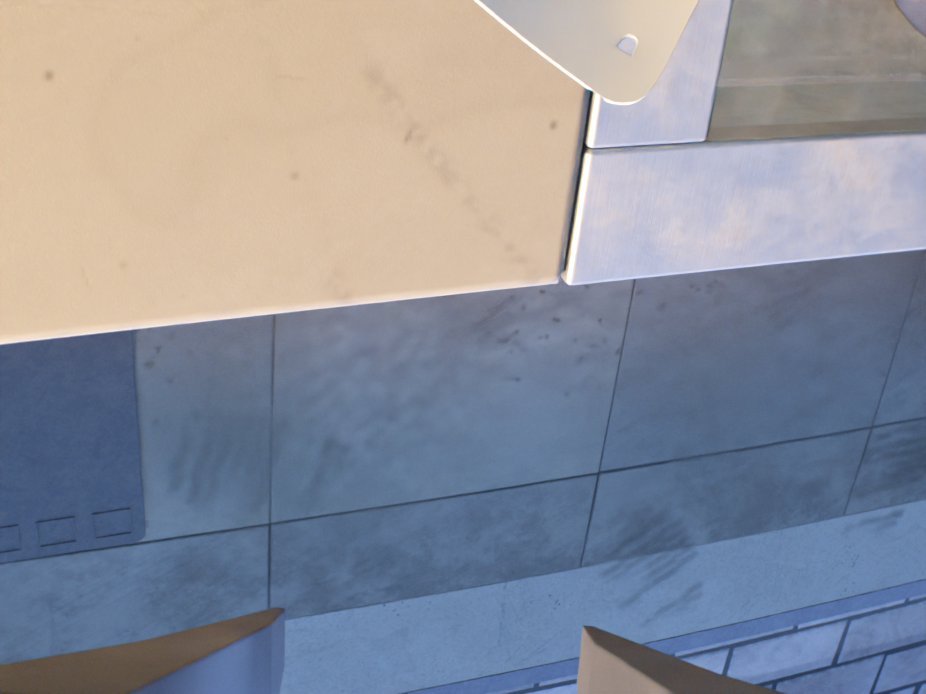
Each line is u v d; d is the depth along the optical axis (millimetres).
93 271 280
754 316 1649
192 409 1442
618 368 1620
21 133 258
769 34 1435
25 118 257
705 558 1863
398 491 1604
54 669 144
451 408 1563
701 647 1975
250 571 1593
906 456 1900
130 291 285
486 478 1641
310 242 294
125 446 1430
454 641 1779
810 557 1946
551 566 1764
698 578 1882
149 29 256
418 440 1572
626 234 322
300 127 279
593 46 245
